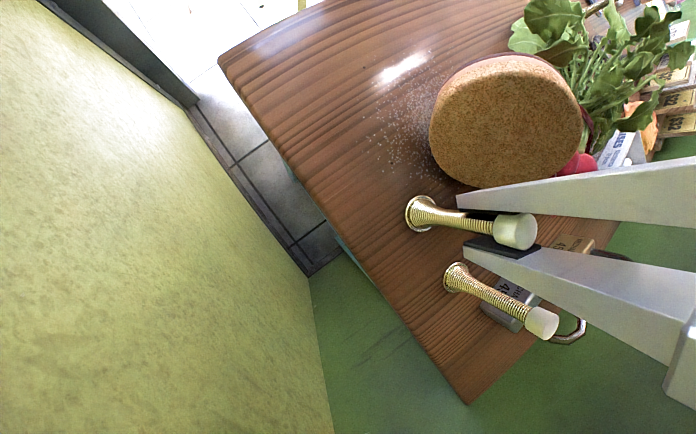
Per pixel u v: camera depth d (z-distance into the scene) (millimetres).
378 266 149
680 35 147
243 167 846
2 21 84
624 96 96
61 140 142
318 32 119
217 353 197
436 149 124
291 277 666
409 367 294
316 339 484
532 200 58
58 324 82
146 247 197
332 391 332
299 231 928
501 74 75
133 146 271
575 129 78
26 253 81
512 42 129
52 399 58
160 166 323
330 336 471
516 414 163
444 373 180
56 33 172
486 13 140
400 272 153
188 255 262
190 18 697
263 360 258
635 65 75
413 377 276
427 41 134
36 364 60
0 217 71
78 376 77
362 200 141
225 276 318
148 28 661
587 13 143
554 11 91
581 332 101
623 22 91
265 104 120
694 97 153
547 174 106
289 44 117
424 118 141
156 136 368
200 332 196
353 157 136
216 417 142
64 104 159
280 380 257
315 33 119
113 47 335
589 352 159
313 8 116
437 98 108
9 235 74
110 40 316
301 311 531
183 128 575
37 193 102
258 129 837
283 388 249
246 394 190
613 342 147
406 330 360
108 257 144
